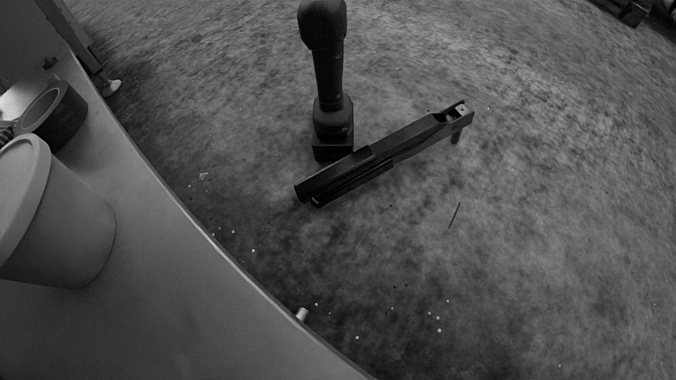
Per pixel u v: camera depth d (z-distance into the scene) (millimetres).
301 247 423
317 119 436
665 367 253
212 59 697
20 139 141
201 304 180
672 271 333
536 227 414
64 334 161
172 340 166
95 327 167
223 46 728
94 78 743
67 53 437
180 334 168
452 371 319
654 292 323
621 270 355
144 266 195
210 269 193
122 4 1139
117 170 247
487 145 504
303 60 658
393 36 701
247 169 501
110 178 242
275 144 526
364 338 352
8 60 476
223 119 570
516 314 348
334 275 399
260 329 171
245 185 484
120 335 165
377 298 379
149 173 242
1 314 162
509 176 467
